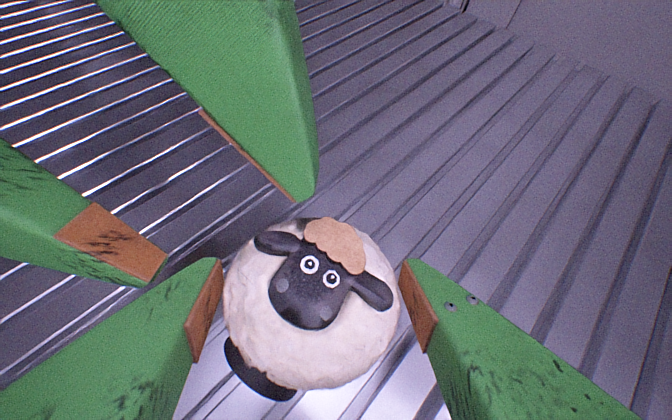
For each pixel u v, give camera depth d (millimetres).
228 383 200
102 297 214
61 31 399
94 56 373
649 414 194
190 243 246
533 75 411
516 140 351
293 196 61
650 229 277
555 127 351
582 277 246
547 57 439
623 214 285
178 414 179
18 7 426
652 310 234
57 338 202
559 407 53
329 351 71
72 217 77
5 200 67
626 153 350
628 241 268
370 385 204
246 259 82
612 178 326
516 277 245
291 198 62
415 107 355
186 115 325
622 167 334
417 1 520
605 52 482
